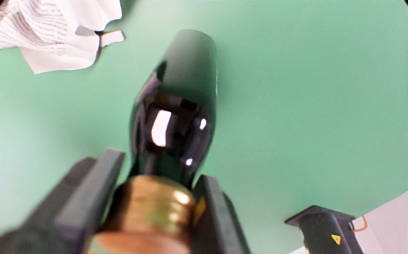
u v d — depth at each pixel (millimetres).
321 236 292
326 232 293
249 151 230
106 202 62
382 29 134
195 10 133
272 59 154
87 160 64
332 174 252
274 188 282
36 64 141
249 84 170
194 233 69
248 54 152
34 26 118
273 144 220
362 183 262
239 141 219
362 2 124
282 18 134
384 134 200
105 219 55
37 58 147
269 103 182
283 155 231
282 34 141
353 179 256
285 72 161
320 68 156
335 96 173
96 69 168
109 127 216
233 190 292
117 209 55
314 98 176
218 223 57
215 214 60
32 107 202
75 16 116
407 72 154
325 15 131
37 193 337
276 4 128
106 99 190
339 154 225
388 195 278
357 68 154
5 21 117
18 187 326
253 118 196
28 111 206
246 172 259
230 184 281
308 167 244
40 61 146
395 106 176
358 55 147
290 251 471
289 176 260
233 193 298
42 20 122
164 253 61
